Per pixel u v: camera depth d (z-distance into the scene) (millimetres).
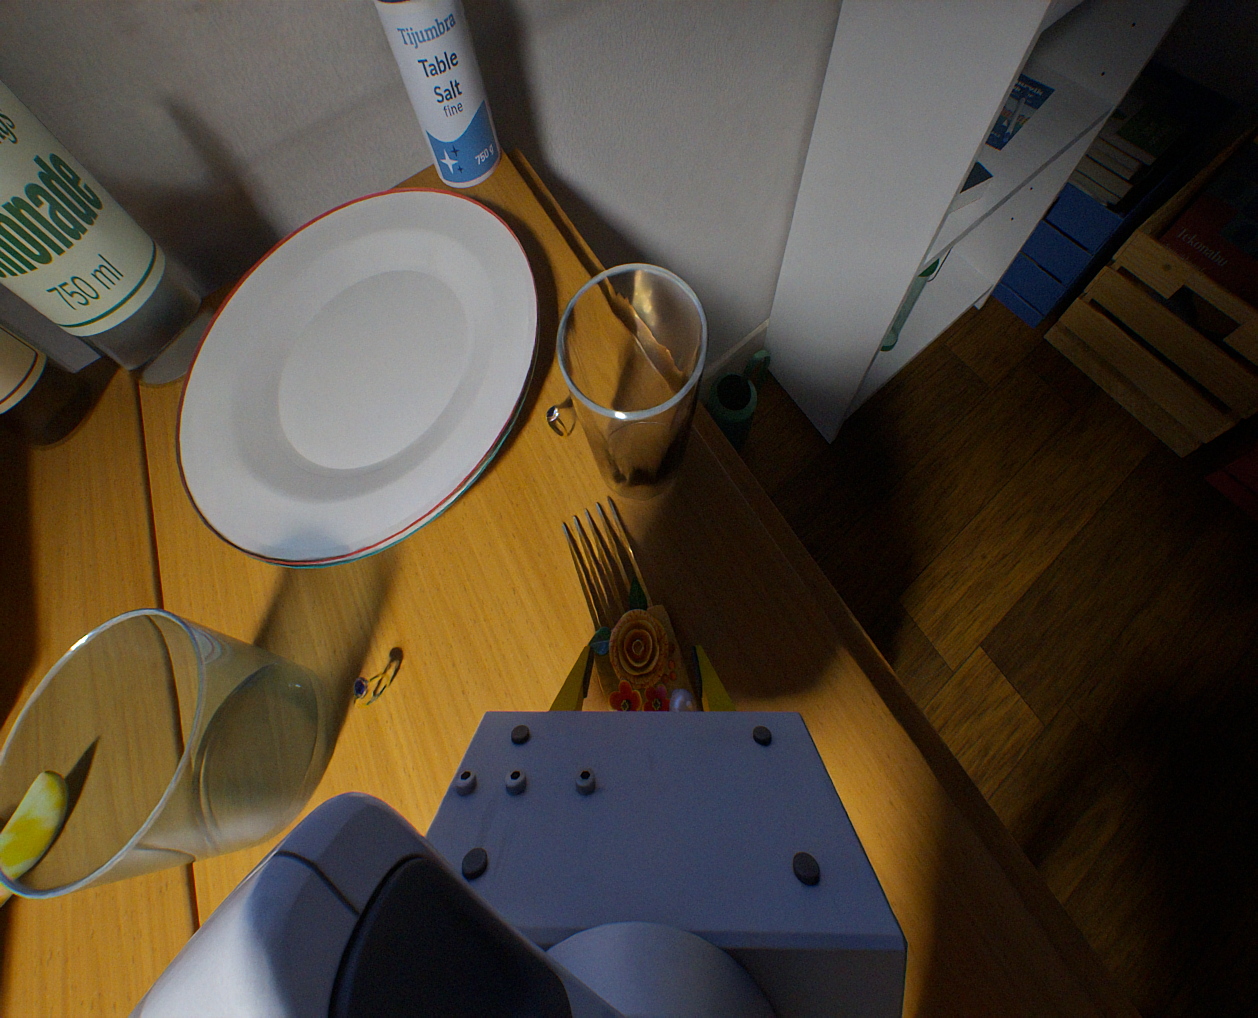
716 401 1059
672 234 772
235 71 362
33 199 270
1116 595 962
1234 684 887
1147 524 1011
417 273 377
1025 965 205
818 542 1050
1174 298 1077
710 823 119
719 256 888
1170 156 1211
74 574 313
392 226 383
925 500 1068
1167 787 835
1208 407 985
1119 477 1055
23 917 241
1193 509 1016
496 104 490
